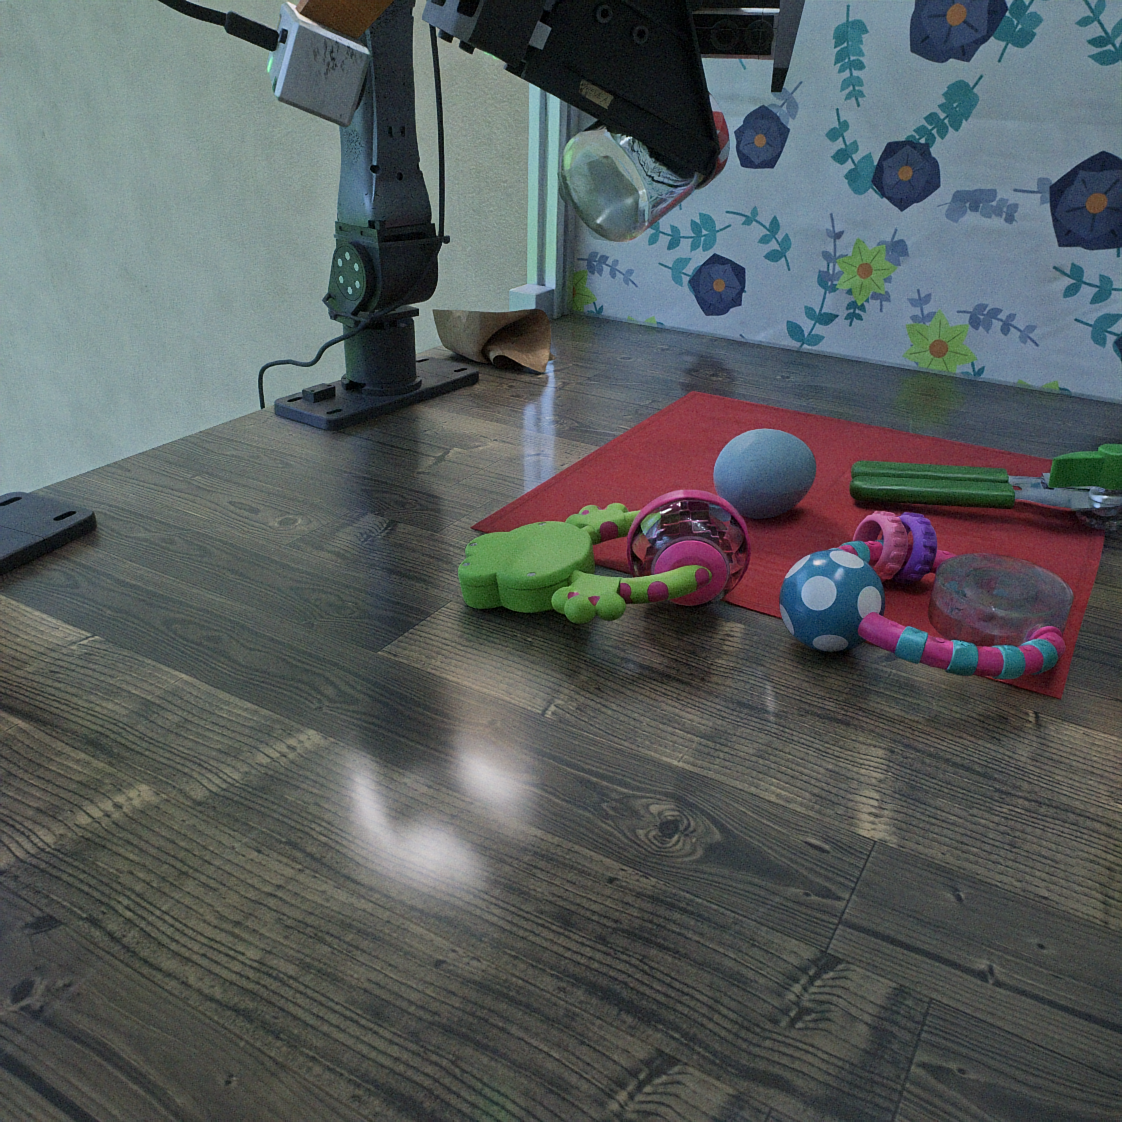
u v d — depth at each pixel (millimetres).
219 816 407
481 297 1413
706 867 389
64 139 1743
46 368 2036
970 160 914
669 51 359
